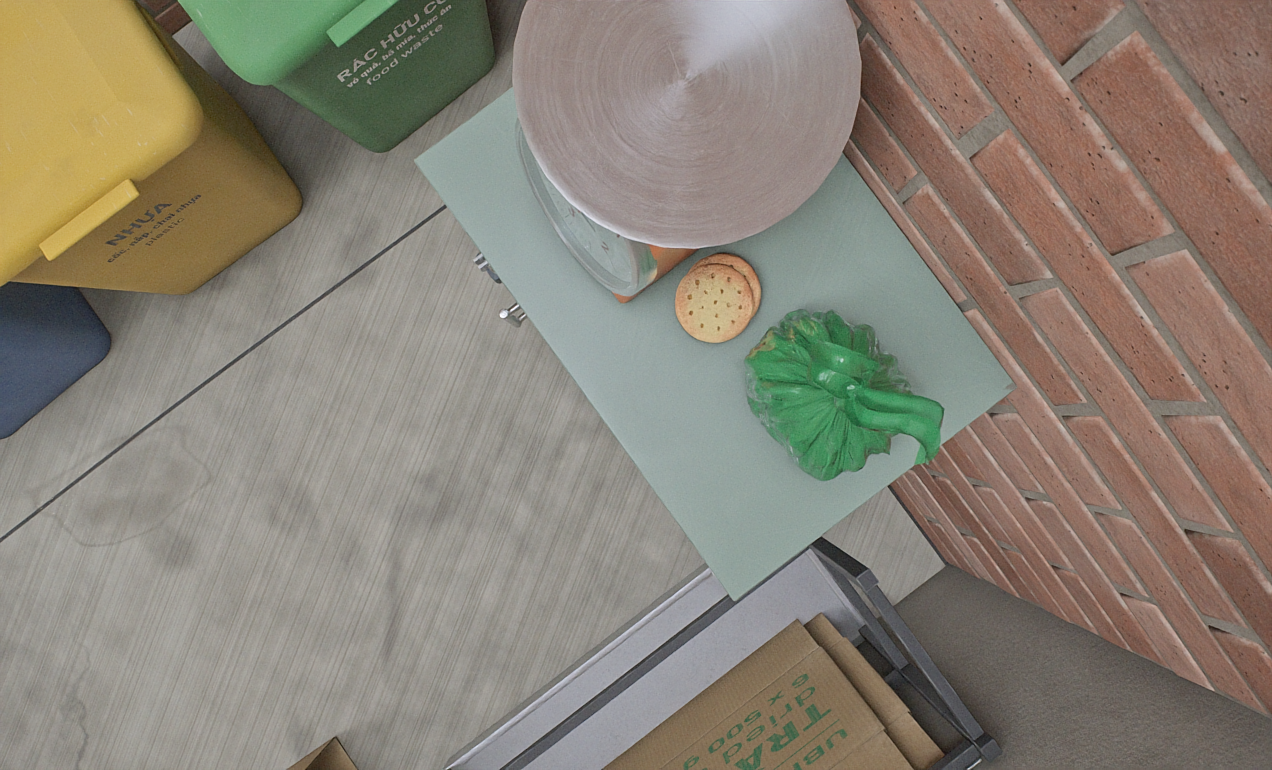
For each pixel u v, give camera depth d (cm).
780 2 58.9
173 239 135.2
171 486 159.2
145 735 157.7
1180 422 59.8
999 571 130.0
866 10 61.9
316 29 108.4
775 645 151.8
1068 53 46.3
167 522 159.0
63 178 106.2
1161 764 81.5
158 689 158.0
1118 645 102.4
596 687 154.6
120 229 121.2
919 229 78.1
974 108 58.0
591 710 128.4
